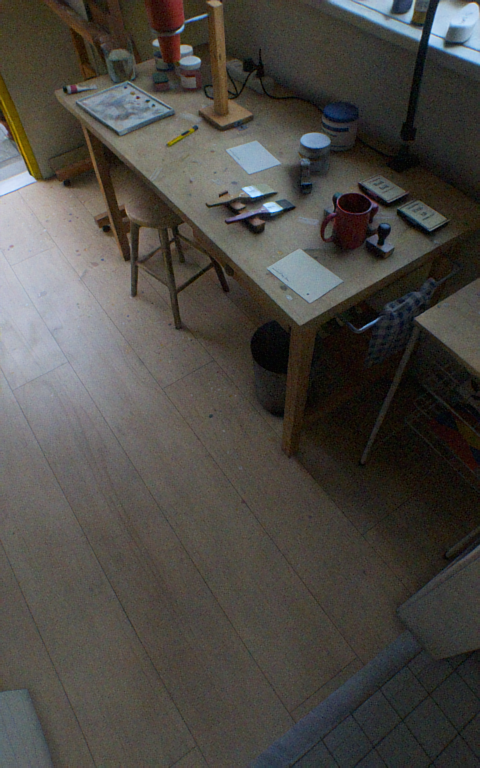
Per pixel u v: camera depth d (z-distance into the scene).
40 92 2.360
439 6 1.180
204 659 1.342
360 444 1.693
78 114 1.553
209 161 1.353
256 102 1.541
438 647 1.229
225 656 1.344
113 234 2.379
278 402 1.687
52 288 2.184
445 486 1.596
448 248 1.280
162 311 2.081
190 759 1.212
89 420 1.789
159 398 1.831
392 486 1.603
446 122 1.188
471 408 1.403
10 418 1.807
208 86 1.615
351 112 1.302
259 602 1.420
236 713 1.265
